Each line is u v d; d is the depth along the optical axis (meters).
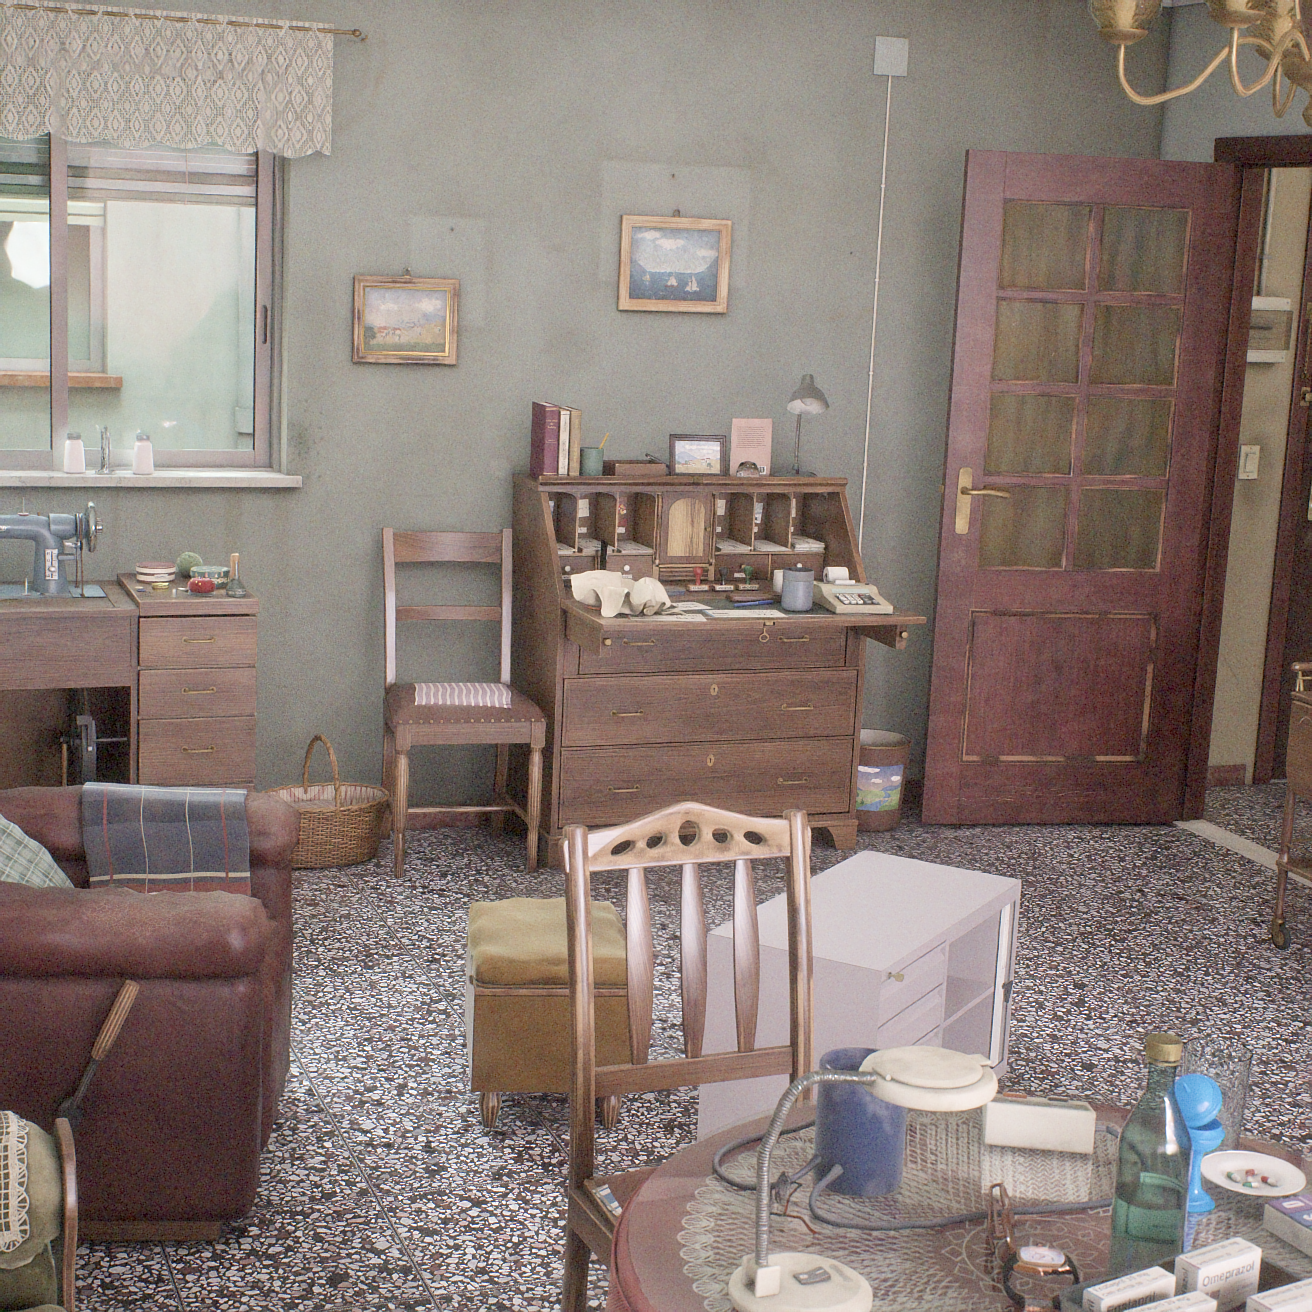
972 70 6.709
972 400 6.591
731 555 6.516
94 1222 3.843
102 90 5.769
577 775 6.176
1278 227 7.198
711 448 6.501
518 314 6.352
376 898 5.849
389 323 6.220
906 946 4.224
